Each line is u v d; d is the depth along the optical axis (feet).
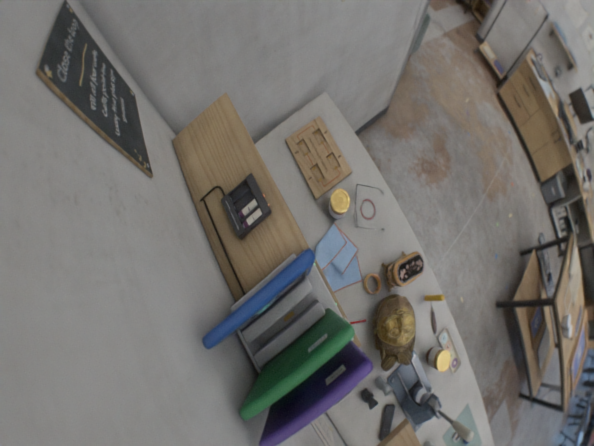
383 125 6.458
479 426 2.248
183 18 1.406
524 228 5.552
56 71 0.409
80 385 0.265
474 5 7.108
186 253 1.260
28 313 0.190
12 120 0.197
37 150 0.313
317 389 0.888
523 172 5.939
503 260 5.455
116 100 0.959
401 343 2.296
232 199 1.809
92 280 0.448
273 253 1.764
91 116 0.650
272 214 1.818
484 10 7.147
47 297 0.262
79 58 0.597
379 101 5.539
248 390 1.099
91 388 0.292
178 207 1.466
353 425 2.521
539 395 4.086
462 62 6.939
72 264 0.385
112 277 0.546
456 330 2.633
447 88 6.677
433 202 5.963
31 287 0.219
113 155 0.809
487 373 4.842
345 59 3.299
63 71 0.459
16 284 0.174
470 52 7.075
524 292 4.397
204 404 0.690
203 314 1.096
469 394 2.408
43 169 0.335
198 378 0.752
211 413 0.694
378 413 2.526
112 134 0.815
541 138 4.801
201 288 1.237
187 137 1.997
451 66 6.884
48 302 0.261
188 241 1.379
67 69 0.489
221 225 1.825
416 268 2.418
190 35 1.576
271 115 3.307
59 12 0.398
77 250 0.422
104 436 0.256
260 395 0.800
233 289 1.731
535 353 3.915
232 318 0.844
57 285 0.307
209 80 2.111
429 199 5.985
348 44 3.030
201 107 2.309
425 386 2.499
